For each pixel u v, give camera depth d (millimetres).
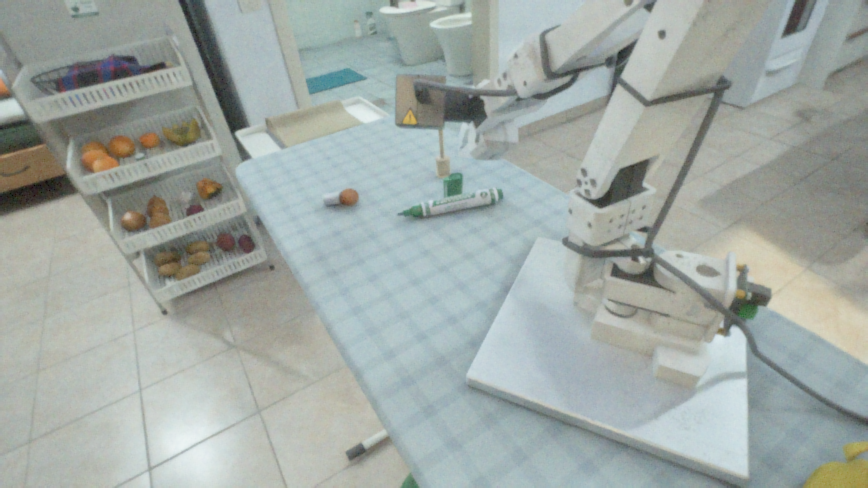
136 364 1495
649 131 250
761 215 1852
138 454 1239
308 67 4113
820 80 2794
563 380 321
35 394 1431
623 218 302
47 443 1287
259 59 1641
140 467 1208
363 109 865
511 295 392
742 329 281
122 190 1666
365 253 477
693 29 194
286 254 491
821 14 2548
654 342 321
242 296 1719
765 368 330
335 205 558
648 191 304
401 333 385
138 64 1454
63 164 1266
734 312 286
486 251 463
